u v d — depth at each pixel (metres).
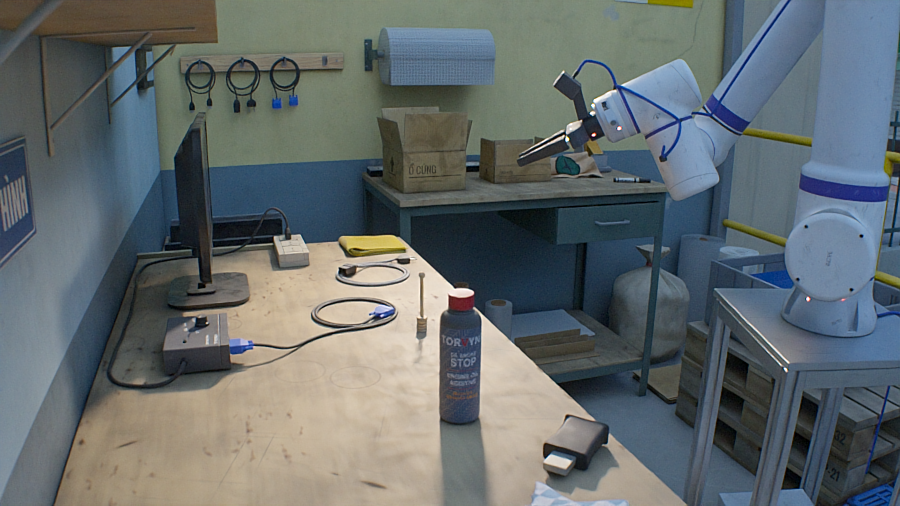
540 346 2.676
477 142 2.807
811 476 1.633
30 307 0.727
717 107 1.308
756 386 2.067
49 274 0.825
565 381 2.534
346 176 2.676
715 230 3.228
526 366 1.092
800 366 1.143
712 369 1.562
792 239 1.115
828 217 1.071
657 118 1.253
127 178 1.598
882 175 1.053
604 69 2.899
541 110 2.858
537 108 2.850
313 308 1.329
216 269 1.592
